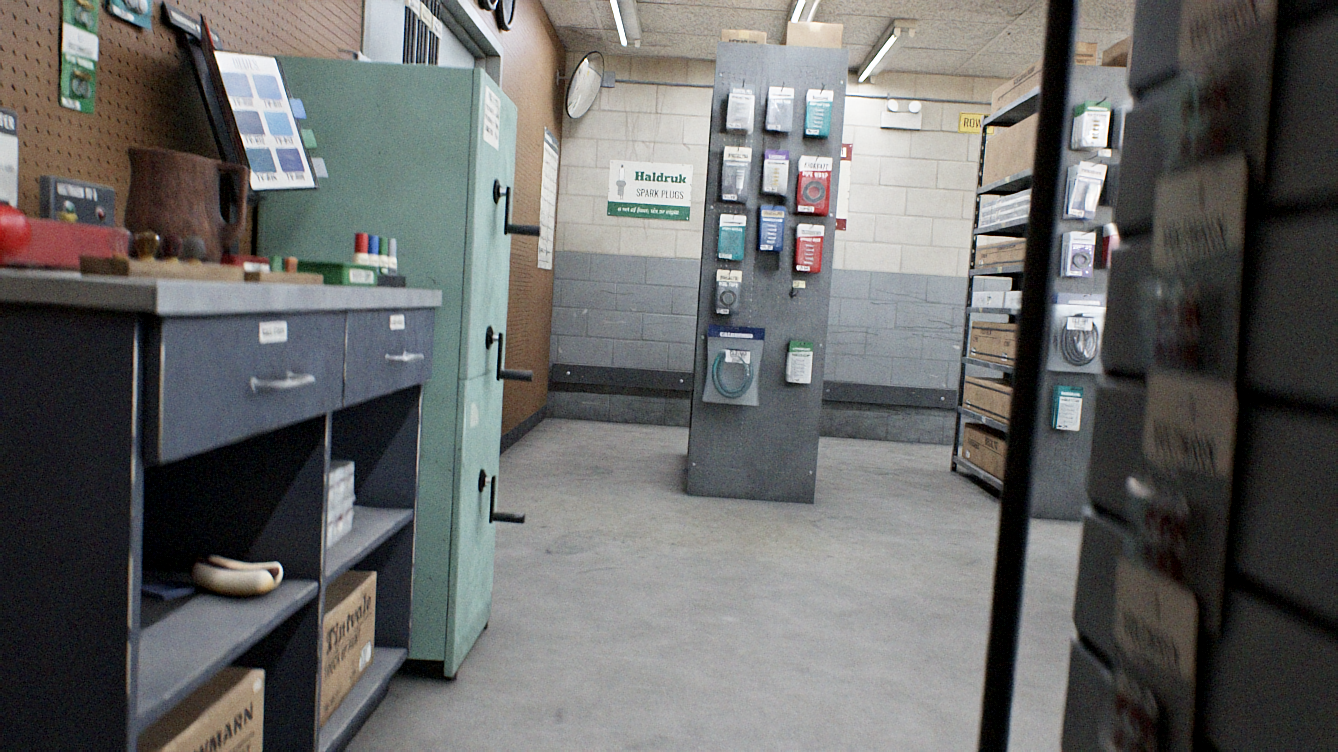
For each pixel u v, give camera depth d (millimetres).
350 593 1893
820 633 2747
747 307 4483
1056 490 4541
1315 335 355
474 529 2353
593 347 6952
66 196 1396
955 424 5726
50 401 1010
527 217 5680
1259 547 380
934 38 5872
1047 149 554
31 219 1101
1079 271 4349
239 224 1382
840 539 3883
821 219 4443
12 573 1026
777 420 4520
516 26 4976
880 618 2916
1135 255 504
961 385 5734
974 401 5458
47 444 1014
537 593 2940
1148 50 505
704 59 6739
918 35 5831
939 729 2162
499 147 2345
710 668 2432
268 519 1573
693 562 3401
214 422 1139
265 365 1267
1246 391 406
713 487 4552
